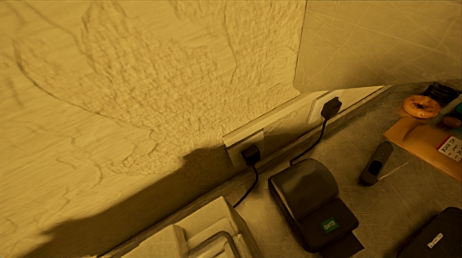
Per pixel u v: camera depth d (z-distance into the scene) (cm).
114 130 18.2
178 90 18.6
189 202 41.4
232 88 22.3
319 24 18.2
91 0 11.0
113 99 15.9
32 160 16.1
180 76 17.6
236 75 21.1
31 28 10.6
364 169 43.0
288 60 23.8
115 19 12.1
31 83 12.3
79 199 22.7
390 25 12.9
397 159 44.5
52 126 15.0
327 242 31.0
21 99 12.7
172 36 14.7
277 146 44.2
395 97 56.1
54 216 22.6
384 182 41.8
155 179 27.9
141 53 14.4
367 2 13.5
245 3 15.7
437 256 31.1
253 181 47.1
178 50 15.7
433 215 36.6
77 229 27.0
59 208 22.0
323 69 20.7
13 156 15.1
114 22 12.2
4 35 10.2
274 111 30.1
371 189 41.4
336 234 31.4
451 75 11.4
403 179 41.5
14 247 22.9
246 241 19.5
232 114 26.0
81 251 32.4
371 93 51.7
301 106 35.3
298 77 25.6
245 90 23.8
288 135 42.7
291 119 37.2
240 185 45.9
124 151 20.8
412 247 32.3
